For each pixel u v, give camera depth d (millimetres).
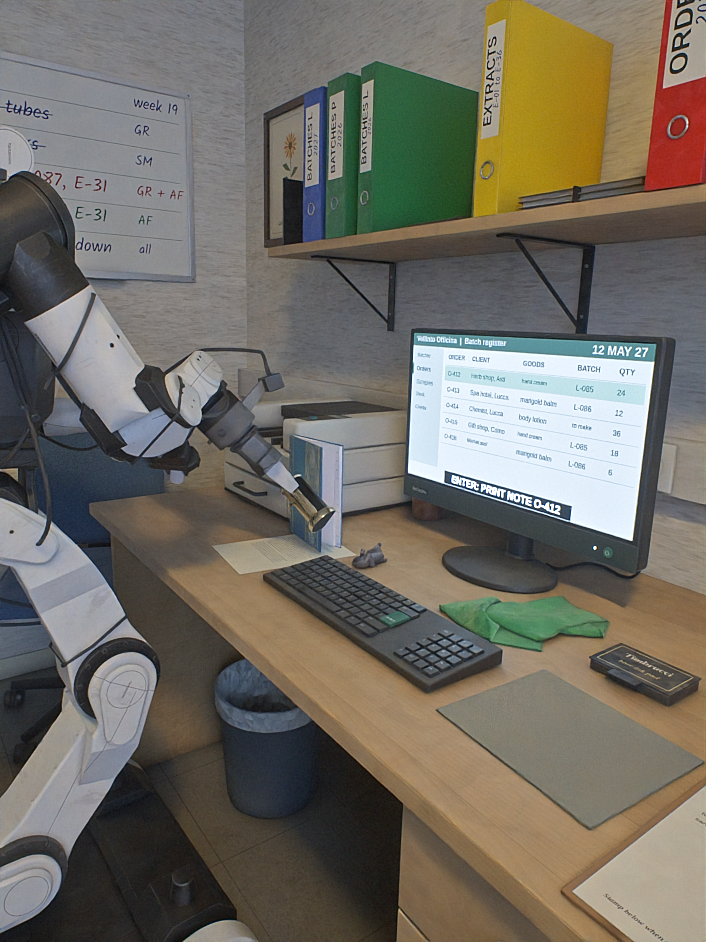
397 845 1540
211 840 1541
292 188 1679
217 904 1131
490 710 781
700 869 557
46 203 749
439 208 1433
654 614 1061
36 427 953
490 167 1071
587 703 801
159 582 1701
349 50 1804
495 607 1024
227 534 1397
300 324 2158
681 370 1155
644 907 519
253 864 1476
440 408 1304
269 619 1009
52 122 1969
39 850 1086
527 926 576
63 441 2049
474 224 1110
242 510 1573
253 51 2216
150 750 1779
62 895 1187
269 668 886
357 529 1453
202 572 1187
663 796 650
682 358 1151
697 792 649
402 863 721
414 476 1393
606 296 1257
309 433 1433
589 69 1145
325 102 1431
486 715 771
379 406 1728
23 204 734
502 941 603
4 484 978
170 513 1535
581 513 1063
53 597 1029
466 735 738
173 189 2209
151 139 2139
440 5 1519
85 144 2031
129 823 1330
